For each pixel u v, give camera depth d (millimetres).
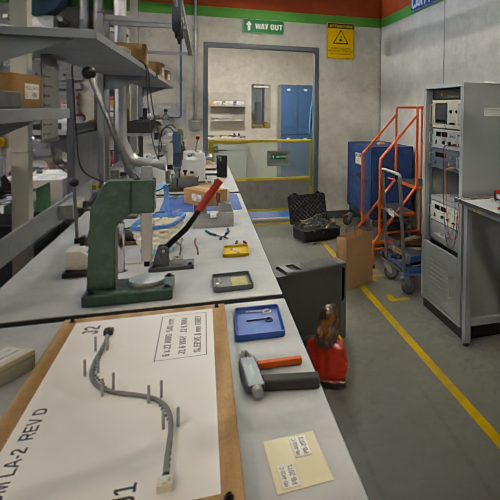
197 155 3614
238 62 9269
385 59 6659
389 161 5524
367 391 2603
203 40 6102
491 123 3212
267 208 6593
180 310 1287
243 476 736
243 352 1078
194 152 3608
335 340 2654
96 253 1374
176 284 1526
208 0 6102
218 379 964
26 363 1010
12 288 1475
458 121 3291
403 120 6057
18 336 1171
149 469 722
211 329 1179
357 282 4149
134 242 1951
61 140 2595
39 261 1732
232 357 1086
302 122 9225
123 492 678
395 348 3075
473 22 4491
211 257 1805
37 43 1292
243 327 1225
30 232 1714
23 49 1283
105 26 2992
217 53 9146
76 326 1185
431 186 3690
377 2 6785
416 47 5691
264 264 1733
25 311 1312
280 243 5419
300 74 9641
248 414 885
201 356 1051
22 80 1031
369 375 2759
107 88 2863
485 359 2954
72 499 665
